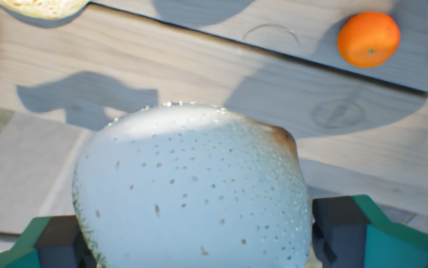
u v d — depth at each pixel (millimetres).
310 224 104
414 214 1801
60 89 507
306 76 436
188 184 86
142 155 90
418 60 401
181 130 95
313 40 403
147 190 86
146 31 426
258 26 401
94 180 92
